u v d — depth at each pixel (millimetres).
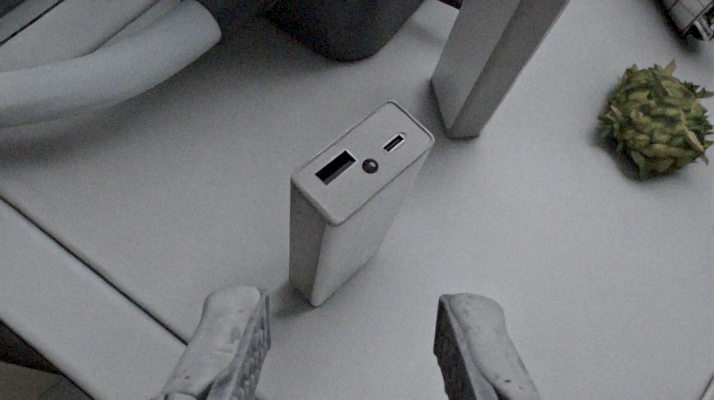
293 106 287
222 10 244
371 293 249
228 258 248
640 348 254
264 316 106
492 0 220
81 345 225
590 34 334
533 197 281
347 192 148
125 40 231
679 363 253
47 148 260
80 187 254
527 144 294
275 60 298
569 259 269
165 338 231
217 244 250
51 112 227
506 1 209
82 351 224
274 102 286
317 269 188
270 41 303
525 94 309
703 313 265
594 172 292
